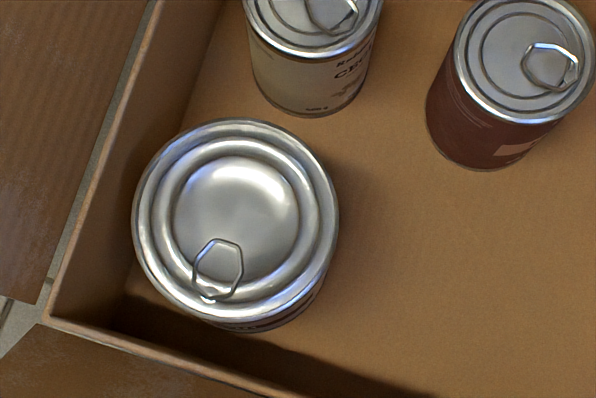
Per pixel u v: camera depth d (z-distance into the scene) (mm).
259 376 523
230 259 422
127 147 445
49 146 391
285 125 552
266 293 419
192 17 496
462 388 523
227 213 426
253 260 422
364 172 547
